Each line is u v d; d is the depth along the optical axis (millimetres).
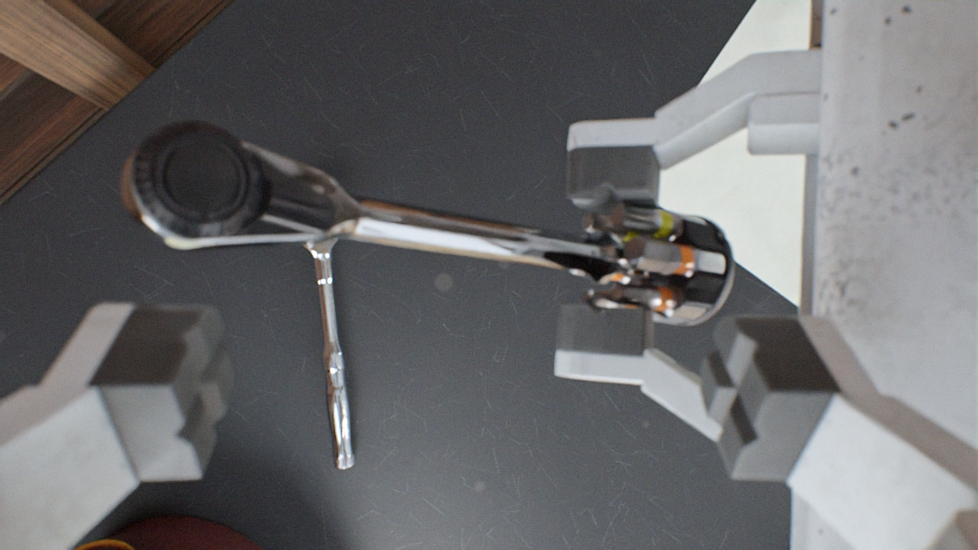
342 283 459
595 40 477
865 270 108
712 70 486
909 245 107
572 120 475
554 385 475
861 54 112
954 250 105
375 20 460
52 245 439
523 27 471
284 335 455
